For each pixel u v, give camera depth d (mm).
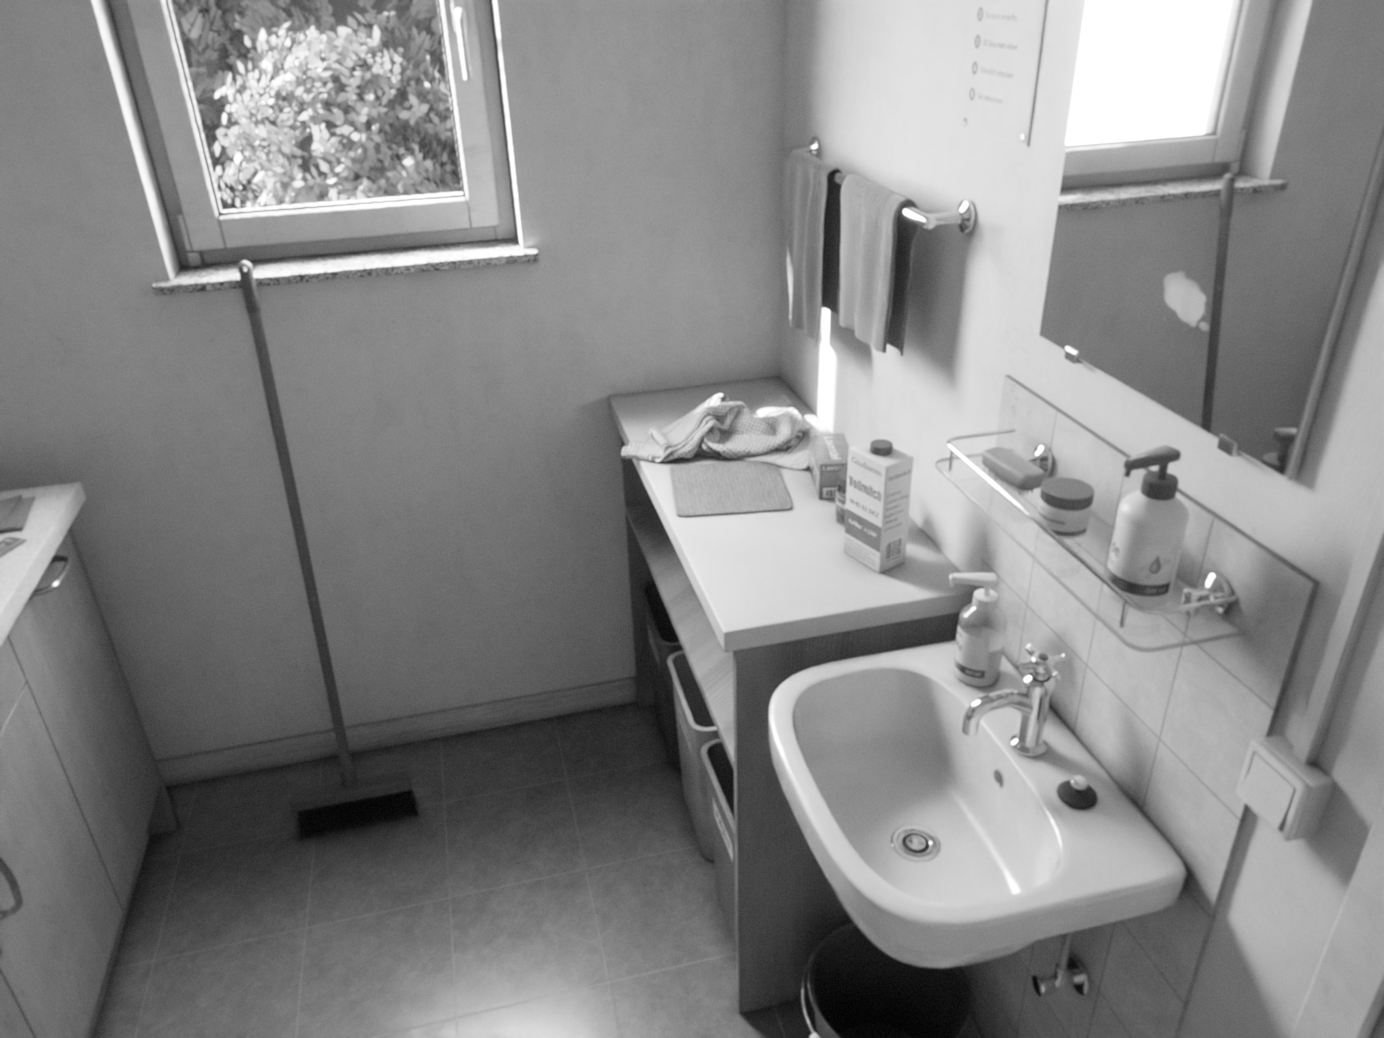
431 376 2293
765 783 1734
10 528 1887
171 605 2399
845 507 1807
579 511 2537
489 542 2518
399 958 2138
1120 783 1324
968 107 1461
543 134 2114
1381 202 856
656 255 2286
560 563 2593
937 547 1757
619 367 2388
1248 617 1059
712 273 2336
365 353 2235
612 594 2673
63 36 1851
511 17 2003
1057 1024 1581
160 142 2049
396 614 2550
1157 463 1018
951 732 1514
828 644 1626
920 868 1390
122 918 2238
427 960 2131
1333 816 999
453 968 2112
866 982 1930
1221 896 1175
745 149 2225
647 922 2196
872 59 1749
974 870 1382
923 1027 1913
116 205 1993
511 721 2767
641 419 2279
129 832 2169
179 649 2456
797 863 1844
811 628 1595
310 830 2429
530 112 2089
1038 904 1162
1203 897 1196
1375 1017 977
